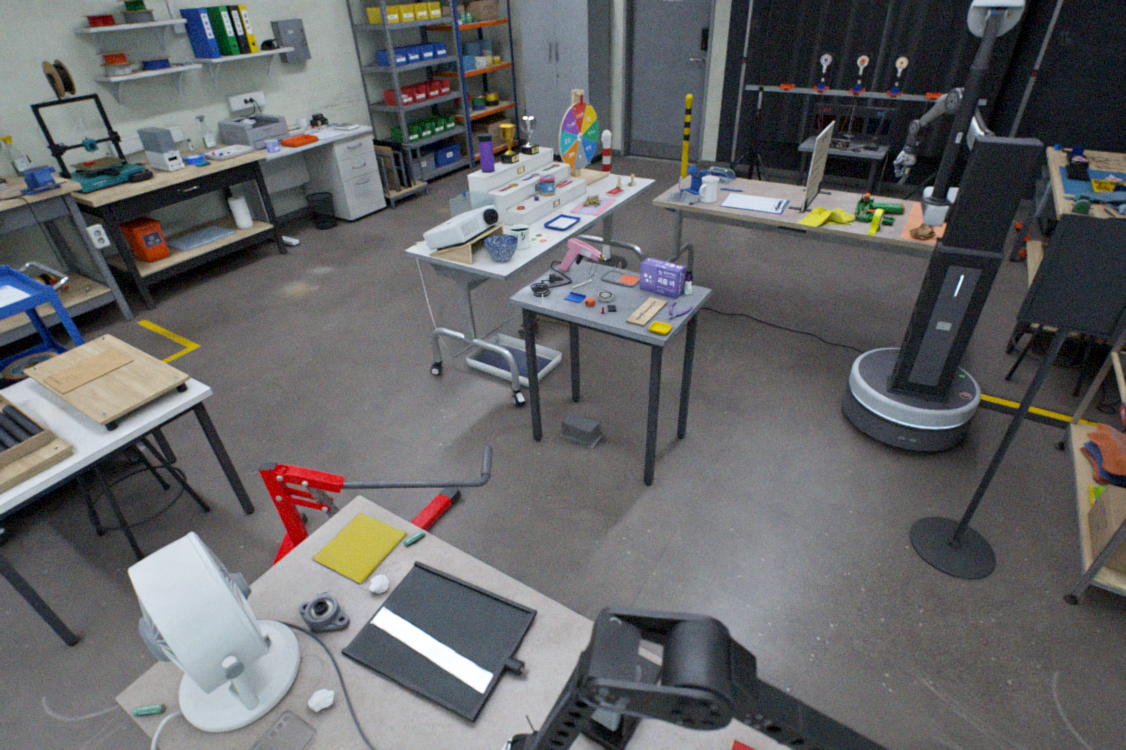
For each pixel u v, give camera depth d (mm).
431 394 3040
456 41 5802
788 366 3122
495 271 2538
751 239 4552
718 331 3443
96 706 1771
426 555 1314
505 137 3039
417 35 5930
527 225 2725
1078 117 4427
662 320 2095
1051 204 3442
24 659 1904
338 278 4258
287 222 5295
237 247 4359
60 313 2256
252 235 4431
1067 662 1766
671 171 6113
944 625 1885
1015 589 1979
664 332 1997
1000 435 2613
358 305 3895
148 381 2020
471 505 2398
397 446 2715
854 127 4594
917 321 2317
